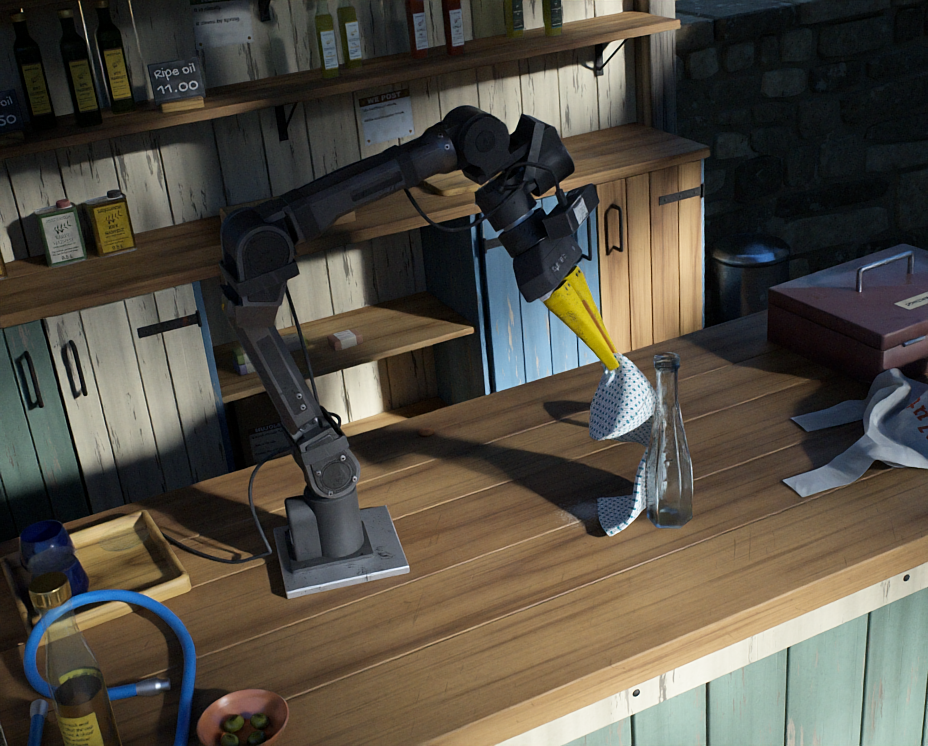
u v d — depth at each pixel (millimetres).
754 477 1591
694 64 3778
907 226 4442
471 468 1676
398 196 3235
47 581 1106
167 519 1626
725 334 1994
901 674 1576
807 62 4000
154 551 1547
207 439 3038
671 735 1416
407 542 1525
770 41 3876
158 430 2972
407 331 3331
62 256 2959
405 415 3641
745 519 1505
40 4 2639
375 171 1329
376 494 1636
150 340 2883
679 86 3810
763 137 4005
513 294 3289
